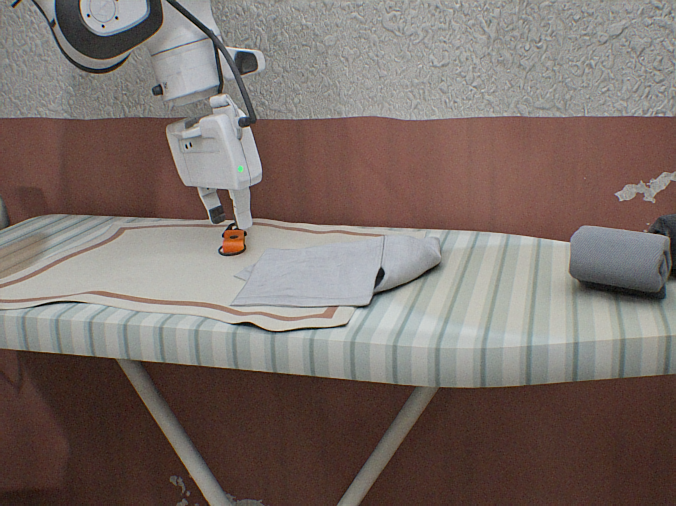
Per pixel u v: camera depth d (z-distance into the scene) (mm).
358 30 985
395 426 895
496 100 958
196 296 786
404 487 1126
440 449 1095
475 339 657
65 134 1144
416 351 654
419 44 968
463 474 1094
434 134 989
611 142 931
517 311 712
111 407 1243
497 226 995
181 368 1187
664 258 704
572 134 941
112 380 1229
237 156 837
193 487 1235
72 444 1284
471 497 1099
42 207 1187
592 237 728
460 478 1097
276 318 709
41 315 761
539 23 922
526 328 675
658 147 918
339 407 1125
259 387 1156
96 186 1151
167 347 723
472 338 659
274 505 1199
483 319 698
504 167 974
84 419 1264
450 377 652
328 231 983
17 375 1281
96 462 1279
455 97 971
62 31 812
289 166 1056
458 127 978
